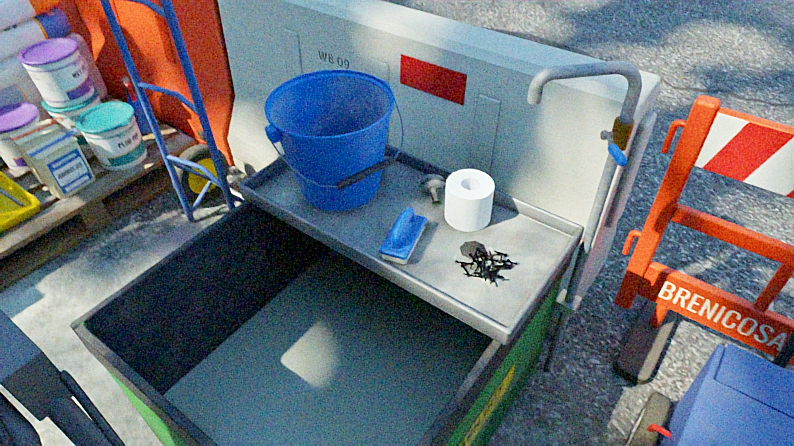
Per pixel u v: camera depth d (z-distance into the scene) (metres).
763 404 1.012
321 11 1.646
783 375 1.057
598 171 1.353
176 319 1.330
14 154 2.071
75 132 1.964
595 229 1.177
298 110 1.340
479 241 1.238
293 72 1.860
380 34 1.551
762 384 1.044
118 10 2.371
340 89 1.352
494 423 1.390
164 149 1.849
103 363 1.127
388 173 1.430
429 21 1.527
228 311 1.480
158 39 2.293
